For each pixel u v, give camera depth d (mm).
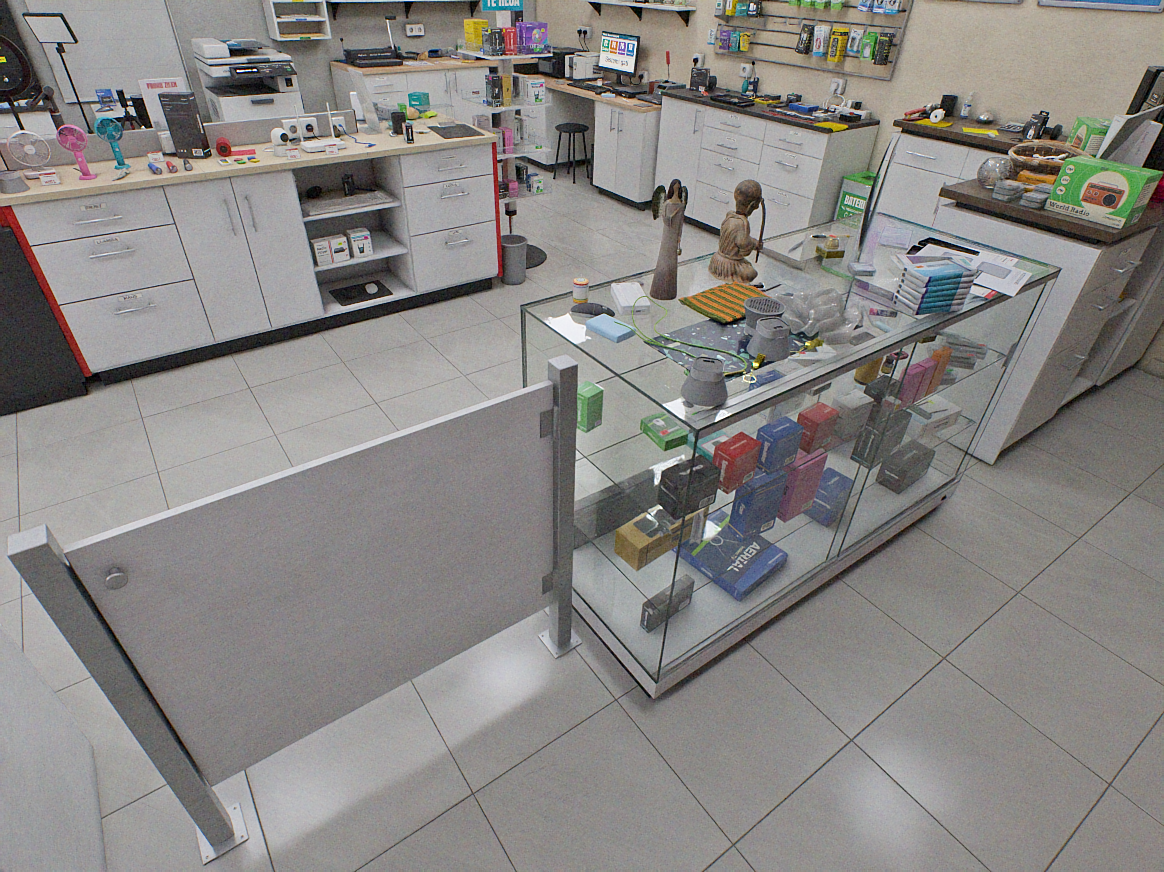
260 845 1530
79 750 1603
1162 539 2413
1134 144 2505
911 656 1984
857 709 1839
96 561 1041
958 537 2400
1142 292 2866
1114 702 1873
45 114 4482
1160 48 2978
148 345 3089
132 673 1169
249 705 1385
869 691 1885
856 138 4068
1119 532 2439
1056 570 2278
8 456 2669
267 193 3062
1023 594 2188
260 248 3162
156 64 5077
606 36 5649
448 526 1464
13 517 2388
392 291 3781
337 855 1517
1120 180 2133
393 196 3560
